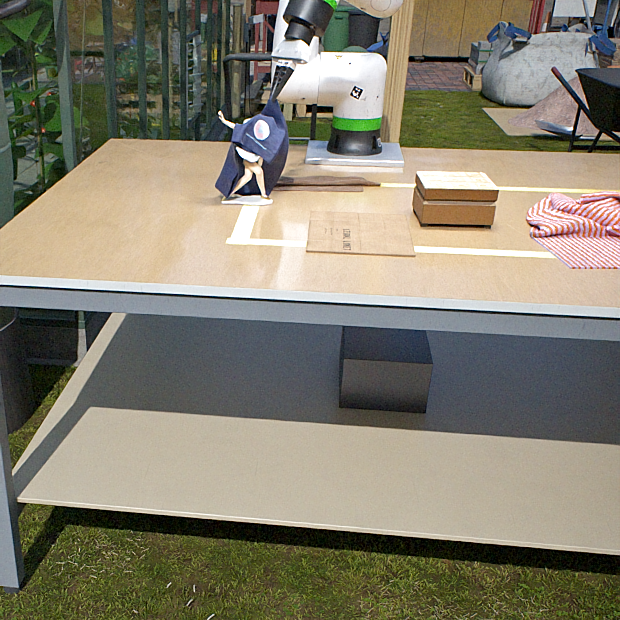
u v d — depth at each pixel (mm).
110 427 2156
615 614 1904
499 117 7475
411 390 2194
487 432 2135
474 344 2610
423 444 2083
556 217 1801
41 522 2191
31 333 3048
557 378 2404
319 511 1835
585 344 2610
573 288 1504
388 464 2002
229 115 3475
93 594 1959
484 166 2346
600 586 1988
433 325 1498
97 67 4294
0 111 2253
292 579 2006
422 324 1500
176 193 2086
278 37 2298
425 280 1540
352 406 2241
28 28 2977
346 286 1512
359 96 2322
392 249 1684
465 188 1782
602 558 2074
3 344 2499
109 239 1756
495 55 8193
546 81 7779
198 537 2149
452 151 2520
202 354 2544
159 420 2188
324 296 1491
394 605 1927
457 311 1479
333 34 12057
